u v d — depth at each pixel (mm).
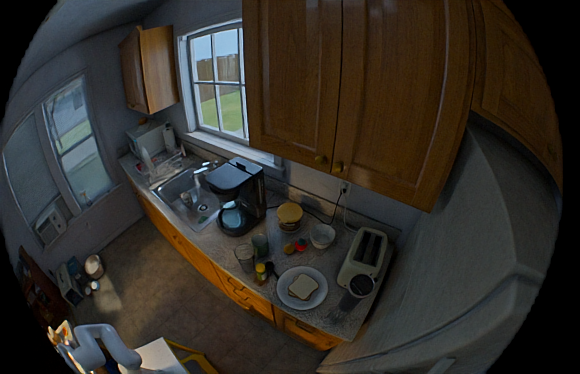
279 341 1278
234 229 1083
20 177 539
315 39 477
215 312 1474
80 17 398
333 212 1179
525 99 145
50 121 893
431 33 282
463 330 117
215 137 1603
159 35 1126
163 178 1527
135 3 806
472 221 268
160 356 588
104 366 449
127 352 277
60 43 475
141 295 1466
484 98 265
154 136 1740
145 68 1178
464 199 349
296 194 1286
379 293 904
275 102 663
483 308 104
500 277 102
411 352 214
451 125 367
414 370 195
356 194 1050
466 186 356
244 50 615
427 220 659
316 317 725
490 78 224
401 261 808
